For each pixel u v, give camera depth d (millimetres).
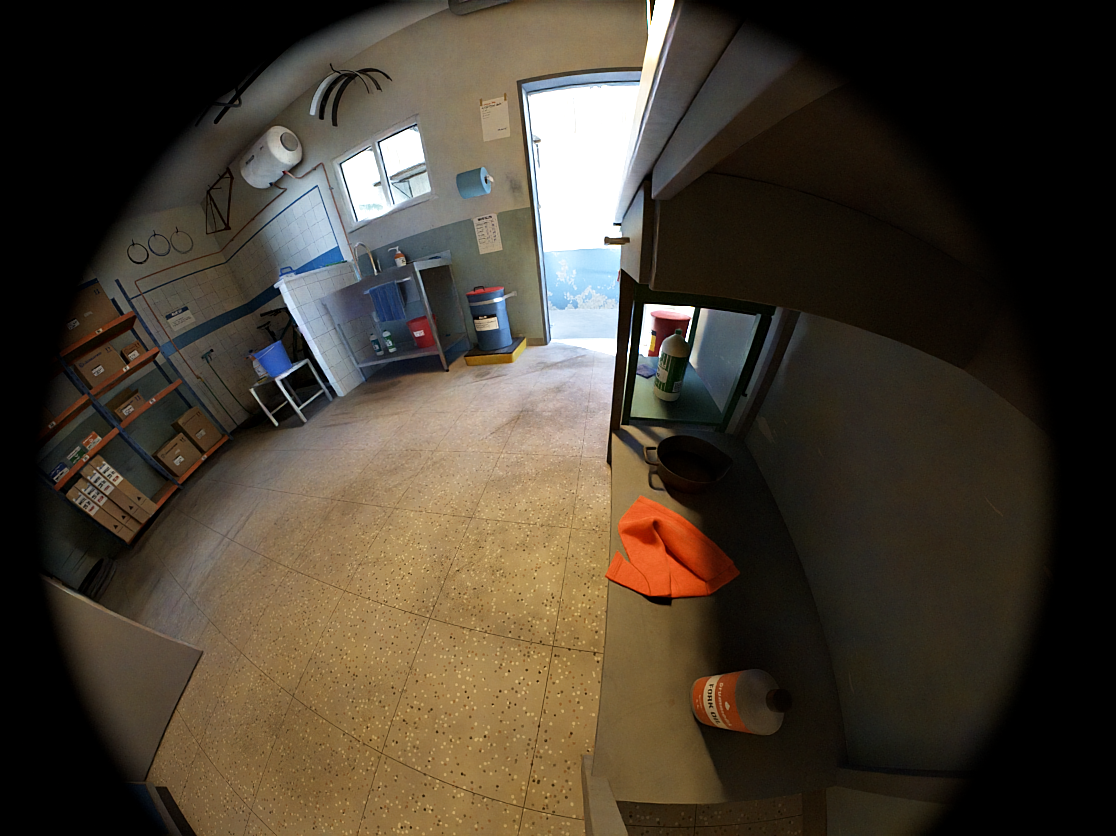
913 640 220
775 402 709
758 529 623
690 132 65
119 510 887
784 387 657
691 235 183
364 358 2281
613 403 892
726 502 697
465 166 1231
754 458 842
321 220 1464
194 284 1352
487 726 523
